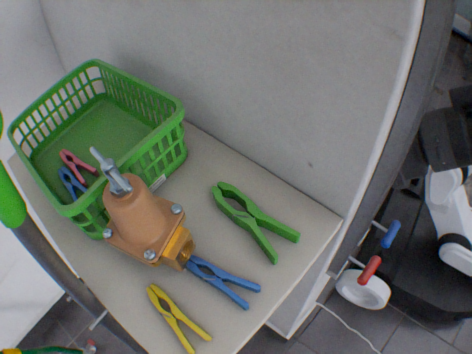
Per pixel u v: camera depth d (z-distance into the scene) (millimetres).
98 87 471
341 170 277
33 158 386
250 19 225
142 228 247
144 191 236
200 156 376
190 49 302
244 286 284
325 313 1085
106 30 388
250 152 362
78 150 394
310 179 319
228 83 302
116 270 303
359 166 257
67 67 633
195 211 337
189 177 361
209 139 390
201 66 310
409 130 220
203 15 254
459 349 894
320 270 448
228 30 249
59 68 662
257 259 304
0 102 562
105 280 297
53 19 500
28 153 405
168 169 351
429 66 171
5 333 853
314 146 281
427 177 741
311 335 1043
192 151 381
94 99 433
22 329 938
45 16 522
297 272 294
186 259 293
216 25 254
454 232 850
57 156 392
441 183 709
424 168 419
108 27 378
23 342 952
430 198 770
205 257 308
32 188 368
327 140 264
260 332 1065
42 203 353
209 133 396
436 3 134
